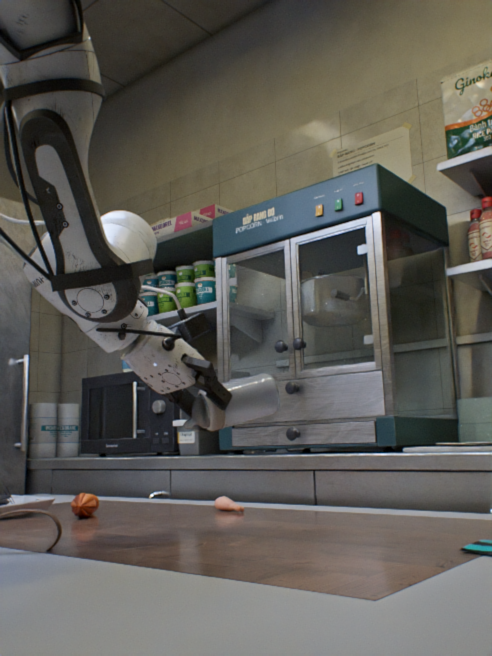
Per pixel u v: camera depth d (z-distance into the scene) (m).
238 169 2.609
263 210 1.814
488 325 1.867
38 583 0.663
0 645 0.455
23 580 0.681
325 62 2.382
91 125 0.728
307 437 1.629
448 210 1.992
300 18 2.490
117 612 0.535
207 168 2.731
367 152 2.211
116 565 0.750
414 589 0.587
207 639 0.452
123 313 0.785
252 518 1.179
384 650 0.418
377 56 2.235
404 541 0.861
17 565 0.772
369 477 1.417
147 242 0.843
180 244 2.443
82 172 0.712
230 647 0.433
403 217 1.658
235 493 1.661
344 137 2.284
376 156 2.186
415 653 0.411
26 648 0.446
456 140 1.742
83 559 0.798
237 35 2.710
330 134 2.326
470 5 2.031
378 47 2.237
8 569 0.748
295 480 1.544
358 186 1.615
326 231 1.675
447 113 1.772
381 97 2.203
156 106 3.011
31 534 1.050
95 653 0.430
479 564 0.696
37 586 0.648
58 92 0.693
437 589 0.585
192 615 0.518
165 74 2.996
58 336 3.278
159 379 0.958
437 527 0.991
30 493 2.273
